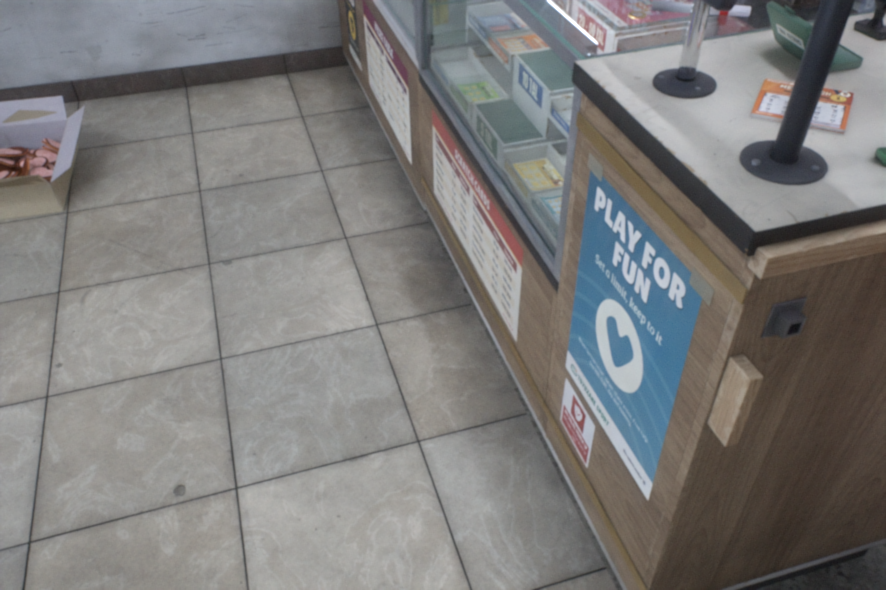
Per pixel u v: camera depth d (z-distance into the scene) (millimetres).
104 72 2907
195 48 2947
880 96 944
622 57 1046
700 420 949
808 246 753
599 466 1312
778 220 754
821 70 748
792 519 1208
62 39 2793
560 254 1280
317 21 3019
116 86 2942
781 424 1002
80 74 2887
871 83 971
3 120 2572
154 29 2861
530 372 1577
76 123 2514
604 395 1223
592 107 1054
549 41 1147
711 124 901
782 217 757
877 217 779
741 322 830
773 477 1094
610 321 1141
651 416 1076
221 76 3035
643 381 1077
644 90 971
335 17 3029
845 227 774
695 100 947
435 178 2023
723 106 934
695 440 972
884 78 980
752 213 763
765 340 866
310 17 3001
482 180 1620
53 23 2752
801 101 773
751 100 944
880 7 1053
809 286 824
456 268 2134
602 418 1252
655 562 1172
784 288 813
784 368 916
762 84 976
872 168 822
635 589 1274
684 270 909
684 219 887
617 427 1200
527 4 1201
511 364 1699
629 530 1244
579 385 1320
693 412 961
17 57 2789
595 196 1102
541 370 1505
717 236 831
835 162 832
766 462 1058
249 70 3052
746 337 851
